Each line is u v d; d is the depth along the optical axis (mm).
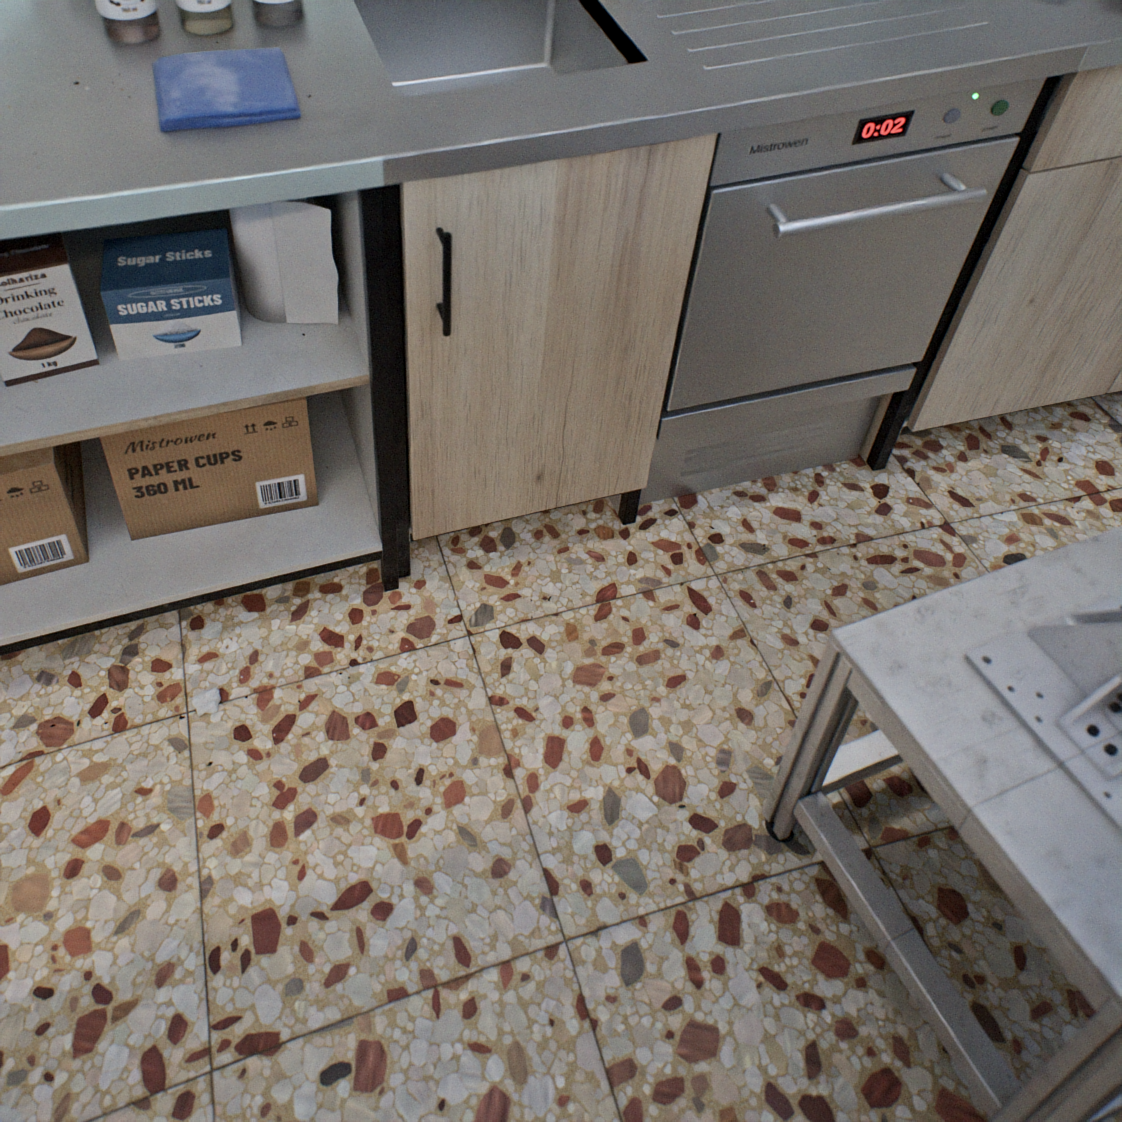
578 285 1507
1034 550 1960
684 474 1977
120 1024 1413
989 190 1619
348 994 1432
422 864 1541
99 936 1482
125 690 1726
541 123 1307
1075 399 2099
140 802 1602
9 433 1454
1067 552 1378
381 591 1859
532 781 1626
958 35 1473
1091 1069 1112
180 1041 1400
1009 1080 1278
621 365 1646
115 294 1479
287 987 1438
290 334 1606
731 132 1412
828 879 1545
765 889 1532
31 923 1494
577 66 1681
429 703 1711
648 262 1516
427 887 1521
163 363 1556
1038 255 1751
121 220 1205
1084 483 2077
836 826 1457
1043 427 2179
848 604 1863
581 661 1769
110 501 1830
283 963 1456
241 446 1687
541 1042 1400
